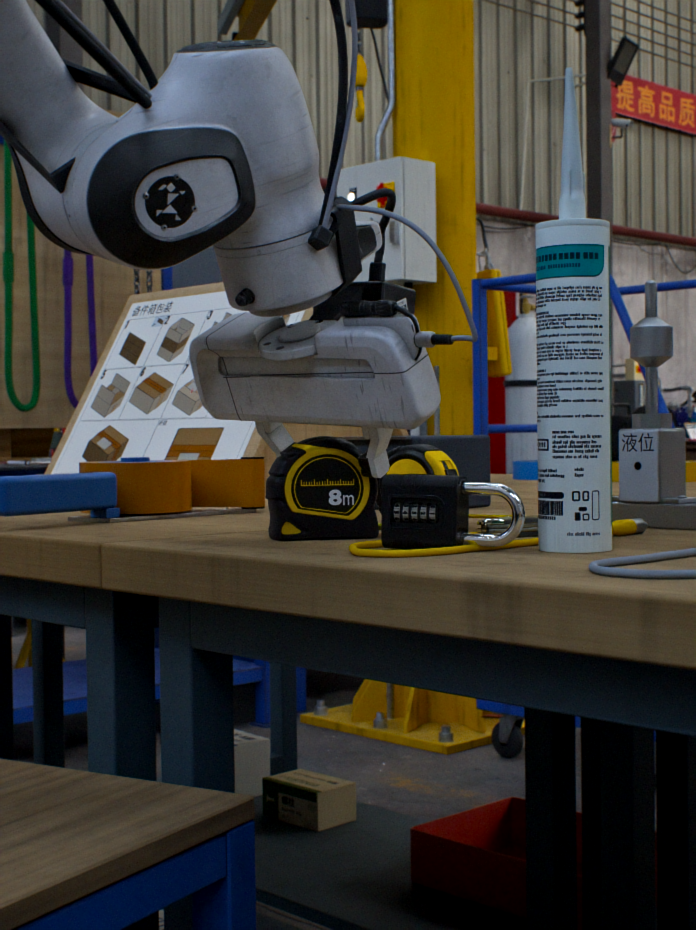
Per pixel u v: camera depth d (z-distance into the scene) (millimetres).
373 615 800
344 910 1866
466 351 3963
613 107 12991
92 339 4157
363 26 4794
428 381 950
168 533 1097
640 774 1375
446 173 3921
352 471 1014
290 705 2775
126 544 994
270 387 1005
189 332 1901
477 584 741
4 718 2326
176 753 998
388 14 3971
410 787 3334
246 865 891
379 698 4000
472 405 3987
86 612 1081
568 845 1457
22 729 4047
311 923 2423
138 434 1855
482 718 3822
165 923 1013
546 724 1444
